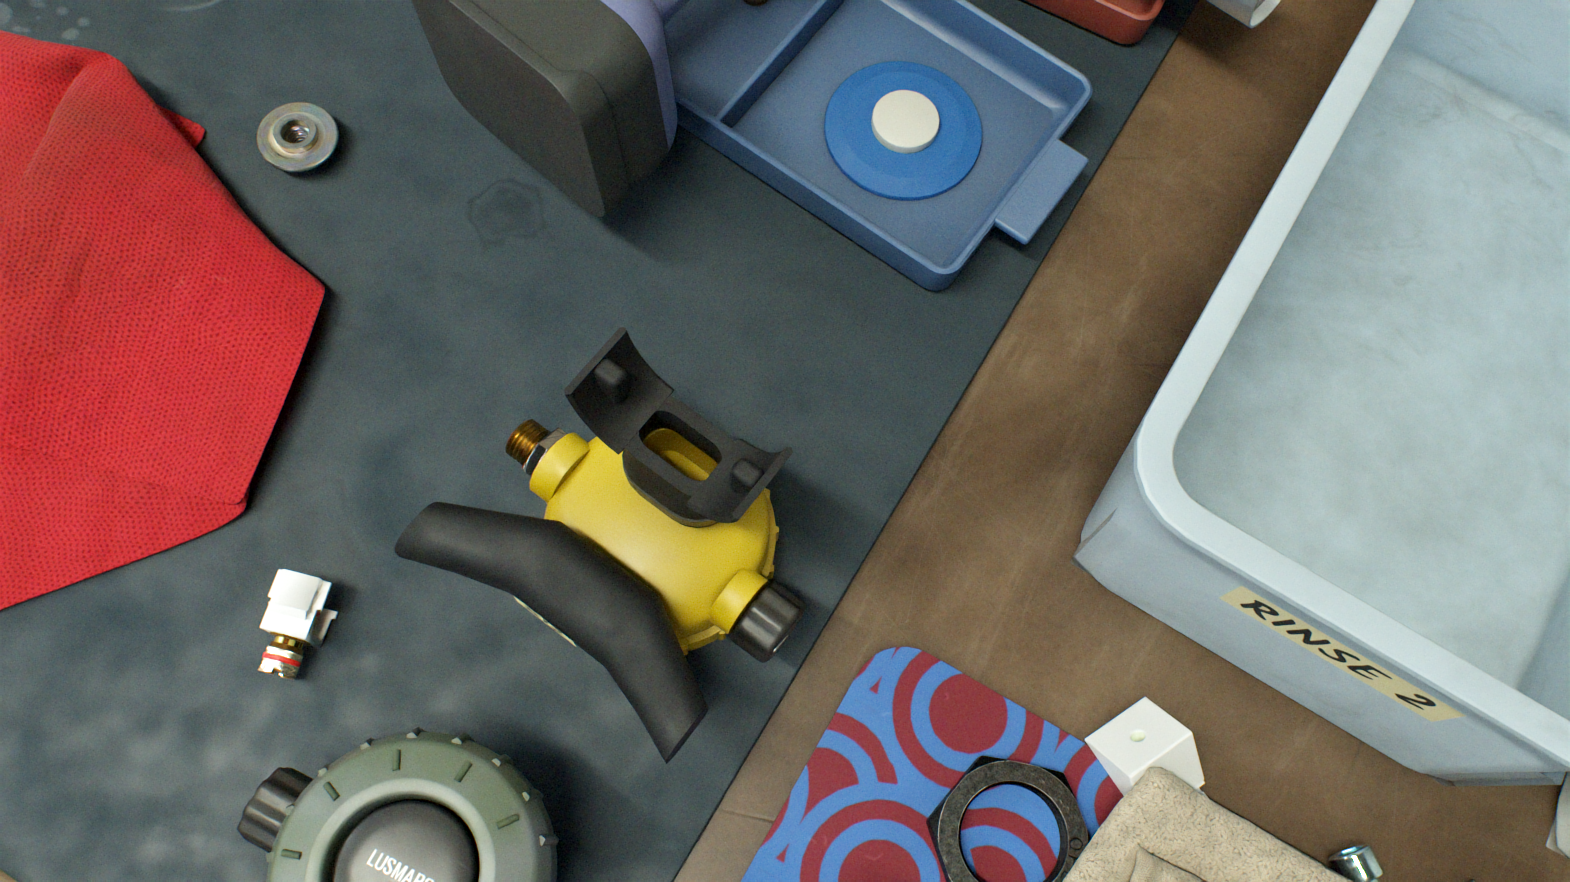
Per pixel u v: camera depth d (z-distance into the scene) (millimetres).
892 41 491
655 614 352
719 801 399
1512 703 324
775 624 372
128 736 391
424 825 329
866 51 488
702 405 441
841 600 426
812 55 486
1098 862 388
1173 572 380
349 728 397
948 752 409
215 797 387
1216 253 480
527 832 332
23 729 389
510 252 454
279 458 423
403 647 406
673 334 449
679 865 392
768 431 440
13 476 411
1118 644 428
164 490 414
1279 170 494
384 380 435
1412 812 418
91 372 414
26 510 408
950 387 451
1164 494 335
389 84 472
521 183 463
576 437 391
